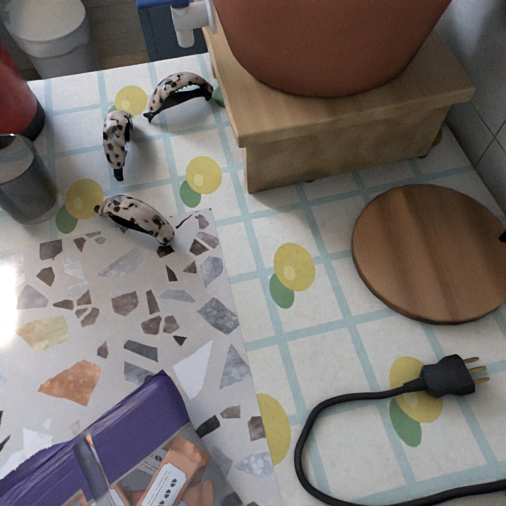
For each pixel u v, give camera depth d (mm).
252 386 419
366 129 484
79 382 423
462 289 452
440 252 474
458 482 380
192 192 533
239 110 445
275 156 484
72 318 455
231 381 421
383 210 501
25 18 1415
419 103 452
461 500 374
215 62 482
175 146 569
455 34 560
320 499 369
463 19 541
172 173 547
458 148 560
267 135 436
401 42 394
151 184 539
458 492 371
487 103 528
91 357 435
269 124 435
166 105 583
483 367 412
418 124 499
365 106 445
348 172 544
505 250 474
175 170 550
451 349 435
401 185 533
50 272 481
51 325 452
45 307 461
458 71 467
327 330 445
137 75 635
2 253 494
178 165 553
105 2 1652
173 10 433
